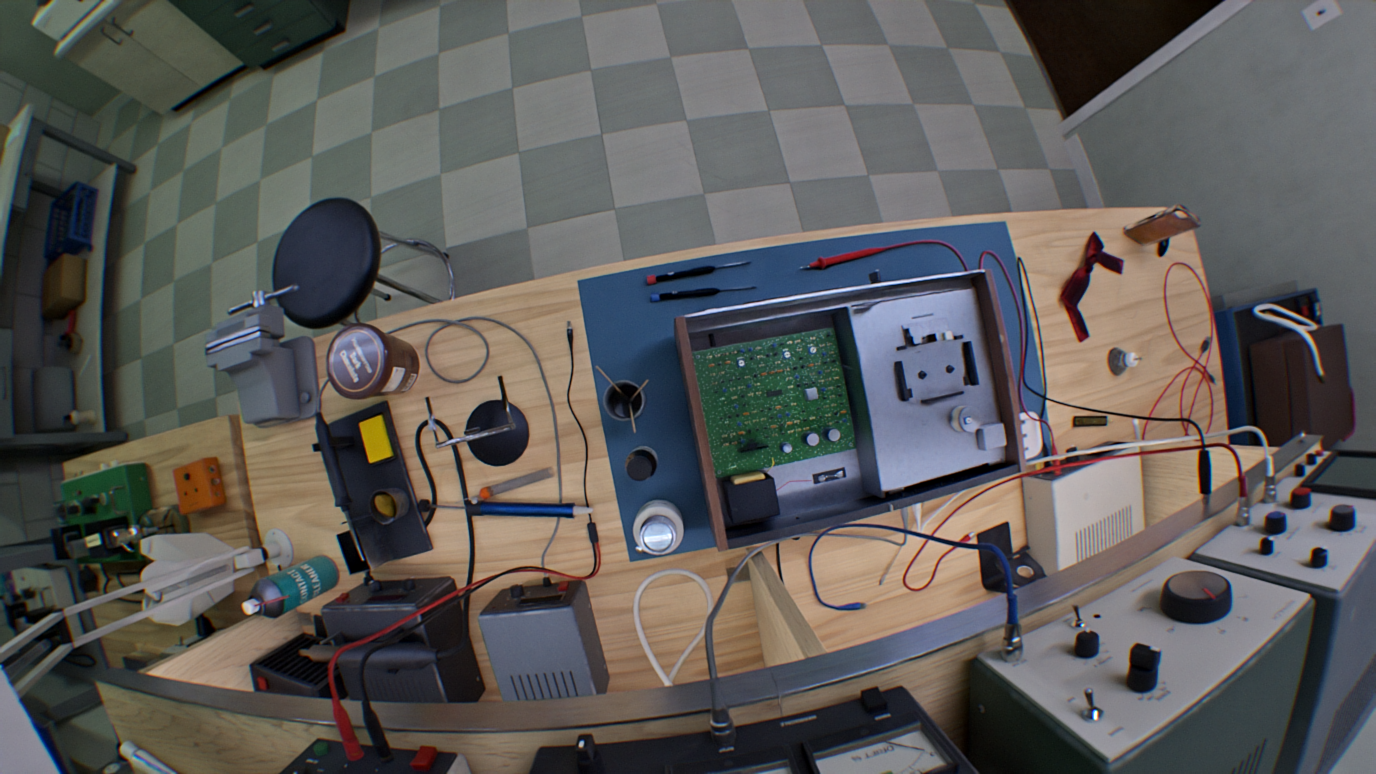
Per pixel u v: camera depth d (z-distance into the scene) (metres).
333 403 0.643
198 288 1.559
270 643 0.546
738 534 0.582
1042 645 0.236
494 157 1.574
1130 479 0.557
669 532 0.556
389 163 1.574
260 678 0.459
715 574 0.635
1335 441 0.475
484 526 0.637
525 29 1.595
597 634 0.612
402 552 0.618
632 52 1.589
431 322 0.647
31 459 1.218
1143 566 0.269
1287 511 0.218
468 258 1.560
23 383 1.211
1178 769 0.126
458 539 0.636
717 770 0.207
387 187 1.571
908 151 1.577
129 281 1.562
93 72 1.019
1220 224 0.971
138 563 0.630
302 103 1.589
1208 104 0.865
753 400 0.611
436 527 0.636
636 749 0.243
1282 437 0.545
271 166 1.577
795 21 1.597
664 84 1.584
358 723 0.263
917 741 0.199
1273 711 0.126
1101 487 0.557
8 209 0.838
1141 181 1.261
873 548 0.636
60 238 1.432
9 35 0.703
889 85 1.587
